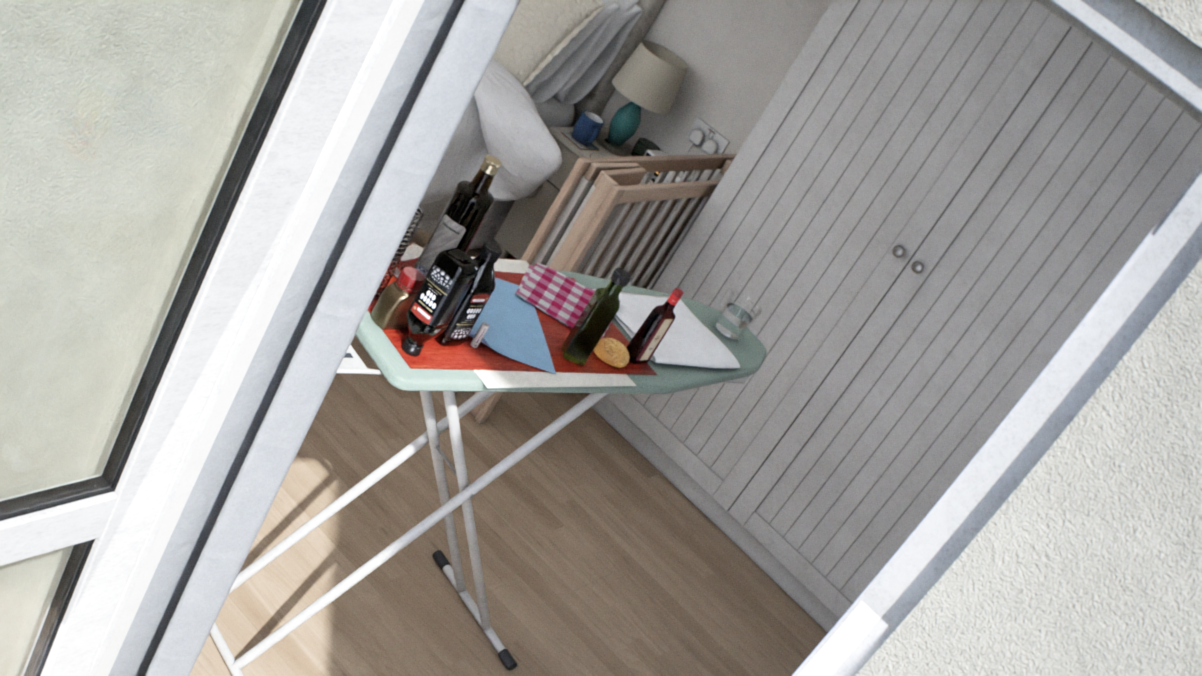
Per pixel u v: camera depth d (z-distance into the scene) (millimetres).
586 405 2928
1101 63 3287
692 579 4075
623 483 4306
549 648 3555
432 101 1842
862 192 3794
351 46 1579
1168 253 1104
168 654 2460
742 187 4030
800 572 4159
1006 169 3515
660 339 2822
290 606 3263
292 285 2076
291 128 1614
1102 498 1167
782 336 4049
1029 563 1223
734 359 3033
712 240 4131
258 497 2263
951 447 3779
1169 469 1122
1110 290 1192
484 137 4308
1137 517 1149
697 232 4151
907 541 1374
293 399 2137
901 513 3916
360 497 3686
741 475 4225
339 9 1518
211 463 2278
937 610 1291
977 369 3685
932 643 1301
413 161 1904
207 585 2368
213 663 3024
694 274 4194
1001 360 3635
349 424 3912
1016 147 3478
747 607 4091
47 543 1883
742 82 4574
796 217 3941
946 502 1285
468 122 4300
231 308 1793
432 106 1848
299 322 2149
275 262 1869
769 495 4183
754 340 3210
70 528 1897
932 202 3663
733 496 4257
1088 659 1201
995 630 1256
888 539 3958
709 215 4113
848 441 3980
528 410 4385
